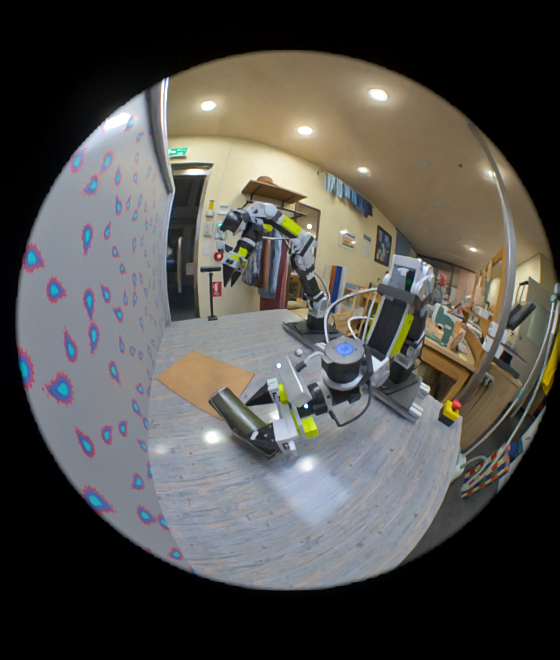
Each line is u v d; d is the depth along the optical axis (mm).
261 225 402
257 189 1058
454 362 538
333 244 1992
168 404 287
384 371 246
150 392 295
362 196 1905
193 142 515
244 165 964
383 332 256
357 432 292
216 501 104
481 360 321
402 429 270
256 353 601
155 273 502
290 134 707
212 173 862
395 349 231
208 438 241
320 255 1949
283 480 179
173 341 572
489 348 262
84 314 75
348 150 831
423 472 117
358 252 2345
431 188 780
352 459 220
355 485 154
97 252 89
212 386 394
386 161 777
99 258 100
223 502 107
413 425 271
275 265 1130
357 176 1345
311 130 611
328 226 1825
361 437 275
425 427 248
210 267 732
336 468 203
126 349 217
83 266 60
